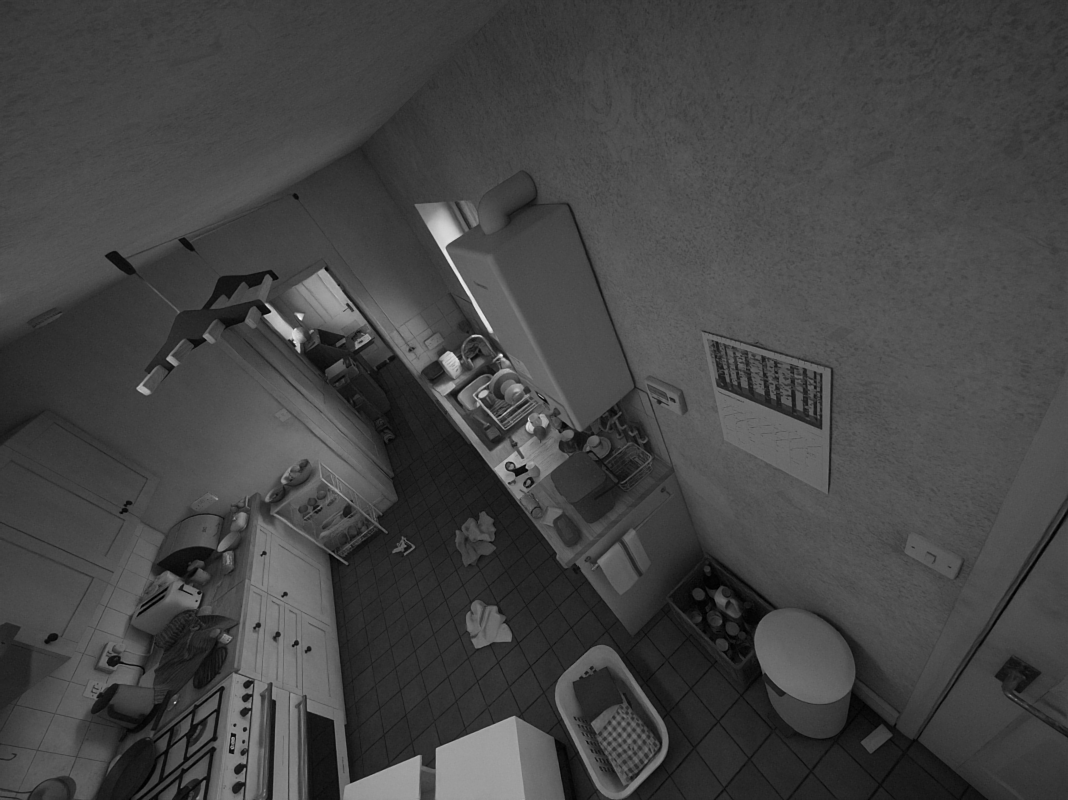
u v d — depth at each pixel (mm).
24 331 2003
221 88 438
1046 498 582
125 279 2364
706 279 873
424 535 3330
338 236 2806
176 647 2158
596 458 1926
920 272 542
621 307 1241
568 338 1269
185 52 327
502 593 2646
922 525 818
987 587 767
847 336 688
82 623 1792
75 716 1831
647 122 742
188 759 1683
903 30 418
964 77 405
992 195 442
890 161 494
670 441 1590
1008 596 758
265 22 352
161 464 2788
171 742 1804
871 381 705
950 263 510
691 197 768
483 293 1309
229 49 363
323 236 2763
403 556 3258
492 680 2277
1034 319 478
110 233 858
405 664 2569
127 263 1121
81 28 237
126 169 521
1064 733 780
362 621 2957
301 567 3042
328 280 5740
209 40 329
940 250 510
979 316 520
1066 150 383
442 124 1447
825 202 583
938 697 1164
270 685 1995
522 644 2353
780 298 750
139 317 2455
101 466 2451
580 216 1109
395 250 3017
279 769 1811
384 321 3165
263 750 1807
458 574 2908
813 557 1256
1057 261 433
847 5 440
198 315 1259
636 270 1058
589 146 906
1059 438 521
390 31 579
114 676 2069
